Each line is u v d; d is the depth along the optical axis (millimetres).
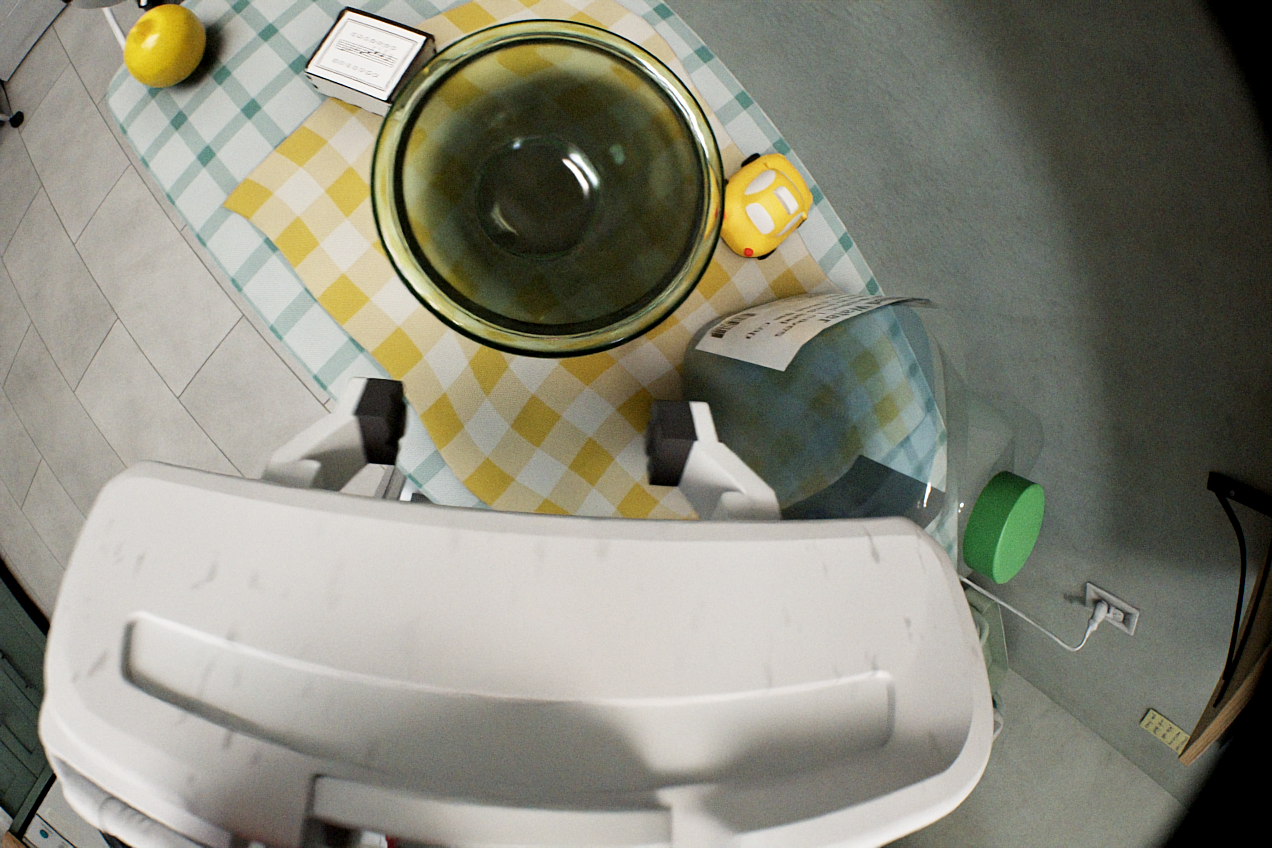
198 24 243
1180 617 178
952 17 212
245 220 313
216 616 76
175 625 73
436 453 357
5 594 983
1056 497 417
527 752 68
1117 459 282
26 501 1096
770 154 333
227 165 304
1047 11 132
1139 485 253
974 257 371
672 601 88
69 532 1141
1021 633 660
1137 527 266
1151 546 242
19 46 754
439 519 99
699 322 367
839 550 95
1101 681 384
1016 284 335
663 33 330
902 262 484
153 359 1126
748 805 55
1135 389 229
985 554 141
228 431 1187
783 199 305
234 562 85
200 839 51
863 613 84
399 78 273
